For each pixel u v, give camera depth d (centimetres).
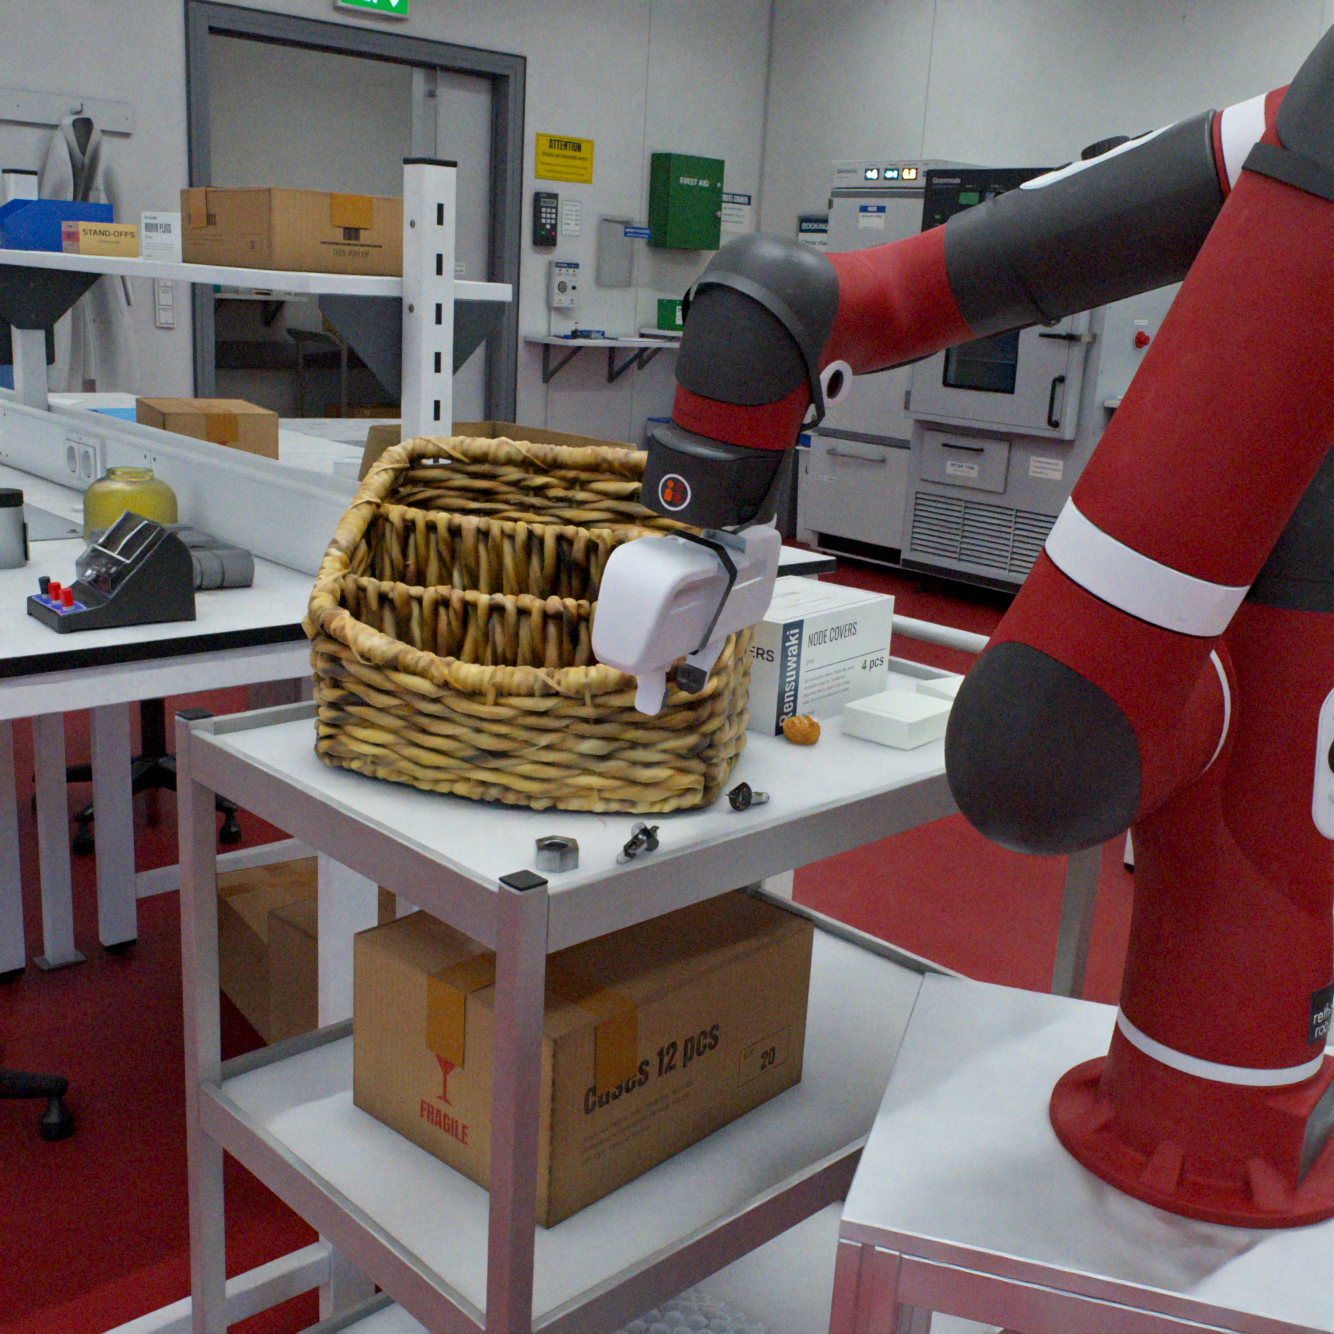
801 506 752.5
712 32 743.4
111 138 561.9
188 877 131.9
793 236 775.6
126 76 560.6
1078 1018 122.8
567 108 695.9
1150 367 76.6
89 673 139.5
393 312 157.7
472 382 706.4
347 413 878.3
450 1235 119.8
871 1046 153.6
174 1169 211.9
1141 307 574.9
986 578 615.0
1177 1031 98.8
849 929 177.9
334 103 876.3
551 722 114.7
